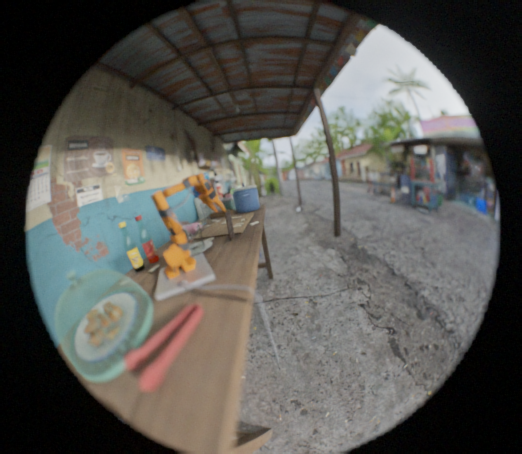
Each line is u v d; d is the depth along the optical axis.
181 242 0.403
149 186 1.275
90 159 0.472
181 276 0.361
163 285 0.322
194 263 0.417
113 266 0.732
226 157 4.563
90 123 0.332
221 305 0.263
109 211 0.747
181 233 0.408
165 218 0.383
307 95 1.620
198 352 0.158
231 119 2.632
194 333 0.195
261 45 0.604
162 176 1.504
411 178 2.520
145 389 0.061
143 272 0.431
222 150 4.170
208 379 0.114
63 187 0.260
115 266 0.753
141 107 0.889
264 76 1.198
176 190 0.372
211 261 0.456
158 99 1.131
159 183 1.450
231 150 5.368
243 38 0.459
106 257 0.676
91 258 0.526
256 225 0.754
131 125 0.841
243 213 1.127
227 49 0.621
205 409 0.067
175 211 1.761
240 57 0.783
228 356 0.154
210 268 0.413
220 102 1.810
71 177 0.320
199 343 0.176
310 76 1.118
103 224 0.680
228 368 0.134
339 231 2.025
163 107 1.291
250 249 0.496
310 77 1.150
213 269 0.405
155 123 1.222
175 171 1.791
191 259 0.422
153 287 0.336
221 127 3.027
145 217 1.203
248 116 2.558
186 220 2.016
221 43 0.479
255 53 0.728
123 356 0.098
